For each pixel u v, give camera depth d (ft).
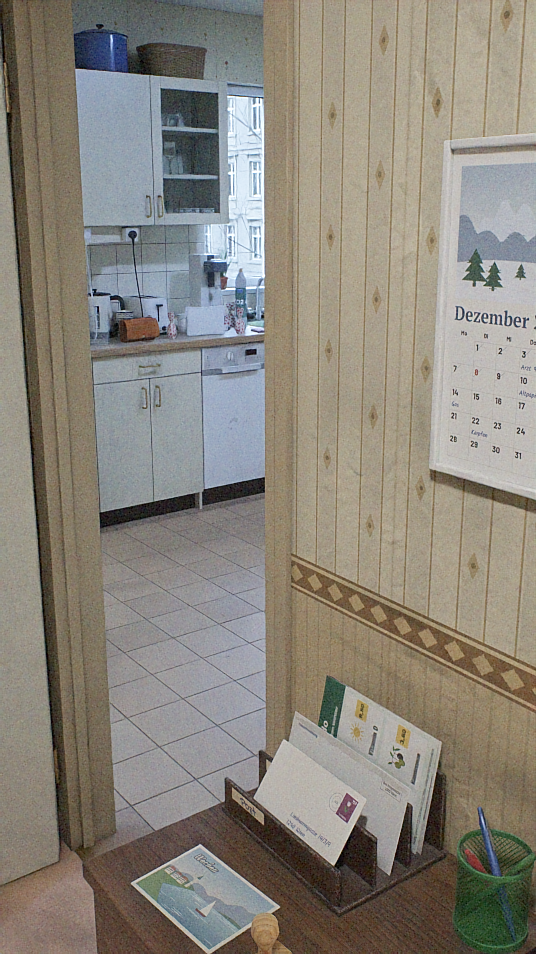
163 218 15.472
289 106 3.923
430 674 3.823
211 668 10.641
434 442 3.516
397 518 3.832
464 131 3.232
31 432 6.948
